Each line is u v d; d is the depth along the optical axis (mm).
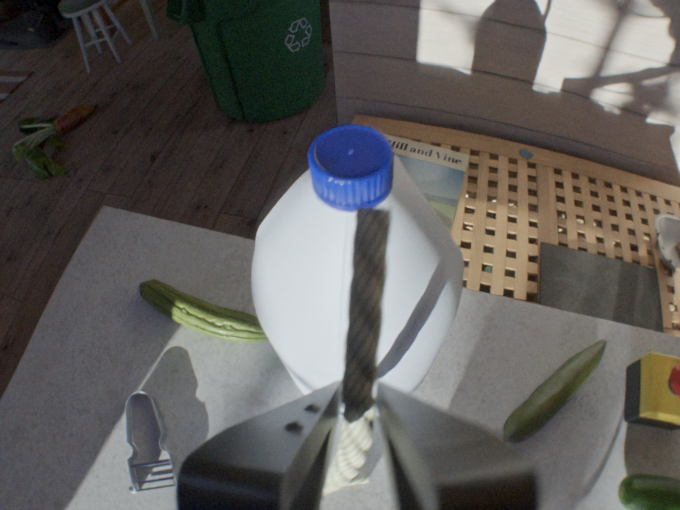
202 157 1693
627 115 806
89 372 434
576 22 674
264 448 77
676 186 914
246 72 1530
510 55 801
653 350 405
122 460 379
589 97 814
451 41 819
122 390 422
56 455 378
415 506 94
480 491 61
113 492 359
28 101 2195
